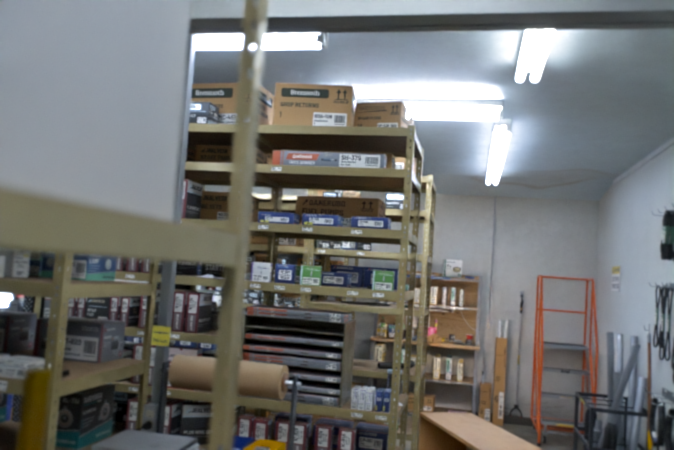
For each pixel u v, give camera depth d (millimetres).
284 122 3552
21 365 2014
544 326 7419
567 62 3277
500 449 2756
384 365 4917
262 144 3990
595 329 6625
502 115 4016
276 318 3673
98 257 2480
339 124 3519
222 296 958
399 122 3549
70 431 2351
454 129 4890
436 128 4898
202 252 803
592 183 6803
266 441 2372
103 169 783
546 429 6556
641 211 5504
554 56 3205
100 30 761
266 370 2310
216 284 3469
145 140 879
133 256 640
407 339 3833
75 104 721
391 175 3319
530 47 2839
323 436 3309
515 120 4499
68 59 704
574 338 7341
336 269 3811
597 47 3048
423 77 3682
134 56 839
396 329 3247
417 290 7463
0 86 606
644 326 4775
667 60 3153
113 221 601
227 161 3851
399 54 3330
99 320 2547
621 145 5037
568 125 4535
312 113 3540
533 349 7424
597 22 1956
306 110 3544
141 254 655
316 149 4031
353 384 5116
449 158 6060
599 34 2892
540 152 5507
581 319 7343
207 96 3813
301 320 3642
